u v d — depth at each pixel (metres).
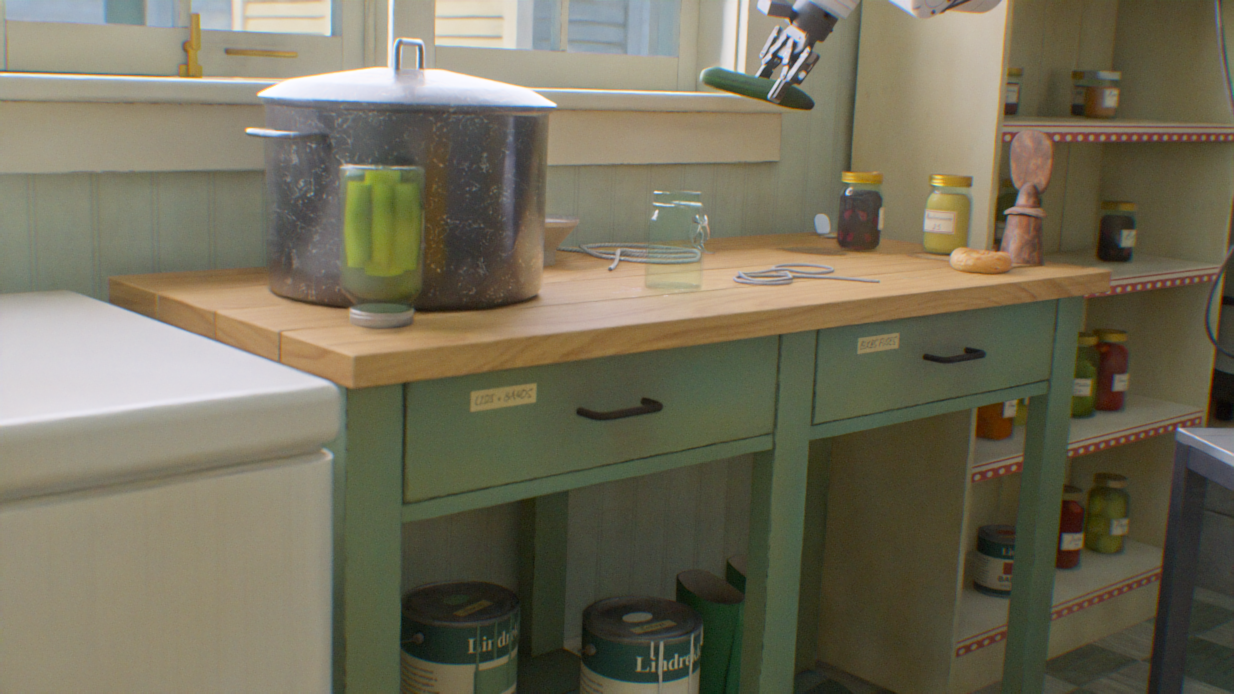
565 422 1.681
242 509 1.265
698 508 2.715
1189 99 3.198
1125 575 3.150
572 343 1.617
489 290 1.714
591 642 2.009
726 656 2.327
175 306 1.727
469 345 1.524
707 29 2.624
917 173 2.686
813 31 2.393
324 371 1.478
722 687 2.337
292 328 1.560
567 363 1.668
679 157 2.509
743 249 2.430
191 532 1.237
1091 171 3.345
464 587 2.150
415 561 2.305
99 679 1.204
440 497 1.587
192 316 1.695
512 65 2.381
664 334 1.708
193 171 1.938
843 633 2.928
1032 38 3.106
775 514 1.954
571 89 2.383
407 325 1.596
